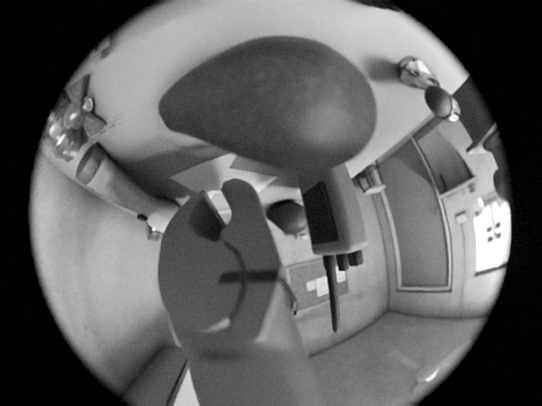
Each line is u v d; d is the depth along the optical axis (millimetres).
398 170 1546
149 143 90
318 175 130
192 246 65
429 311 805
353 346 1104
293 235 1586
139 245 250
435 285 888
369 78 58
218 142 50
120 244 181
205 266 56
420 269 1196
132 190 108
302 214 272
